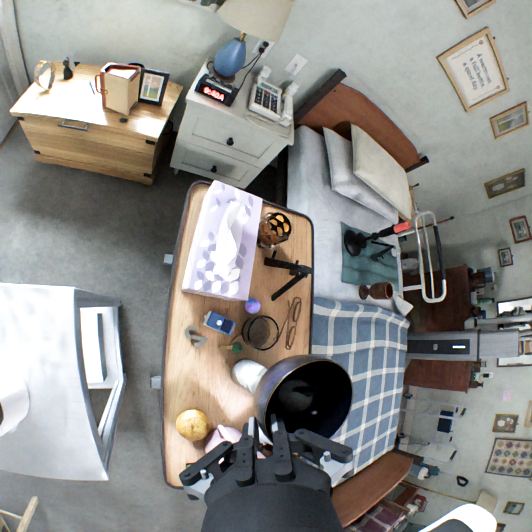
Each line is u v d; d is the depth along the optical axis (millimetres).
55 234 816
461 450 1184
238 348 463
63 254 828
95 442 250
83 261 882
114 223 1001
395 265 1218
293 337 495
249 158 1014
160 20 547
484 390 1289
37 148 675
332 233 960
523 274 1219
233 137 884
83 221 910
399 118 1020
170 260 1026
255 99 763
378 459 874
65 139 677
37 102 470
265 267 543
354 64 760
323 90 867
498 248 1518
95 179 972
